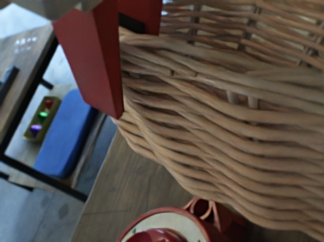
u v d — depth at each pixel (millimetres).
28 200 2214
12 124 1581
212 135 151
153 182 327
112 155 377
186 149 165
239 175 156
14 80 1669
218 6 272
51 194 2103
